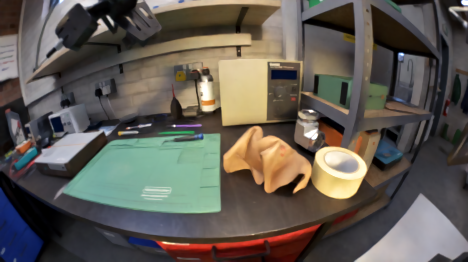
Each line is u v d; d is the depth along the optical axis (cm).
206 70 63.6
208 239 19.1
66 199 18.7
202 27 64.8
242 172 33.2
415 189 77.0
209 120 64.0
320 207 22.4
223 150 42.0
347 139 38.6
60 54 31.7
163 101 77.7
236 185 29.5
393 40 48.6
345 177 21.9
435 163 91.5
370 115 37.6
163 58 68.5
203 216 22.6
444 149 105.7
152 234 18.2
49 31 38.0
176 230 19.6
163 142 45.7
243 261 36.2
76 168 27.9
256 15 50.9
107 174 29.9
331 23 56.7
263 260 33.4
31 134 34.4
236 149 31.5
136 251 62.9
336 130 55.1
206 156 39.2
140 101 75.9
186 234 19.1
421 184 77.9
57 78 56.3
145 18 16.4
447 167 72.5
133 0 13.1
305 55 69.0
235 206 24.6
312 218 20.6
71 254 37.4
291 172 27.1
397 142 151.3
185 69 68.8
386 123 37.6
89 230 63.6
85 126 60.0
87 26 8.7
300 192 26.4
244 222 21.5
